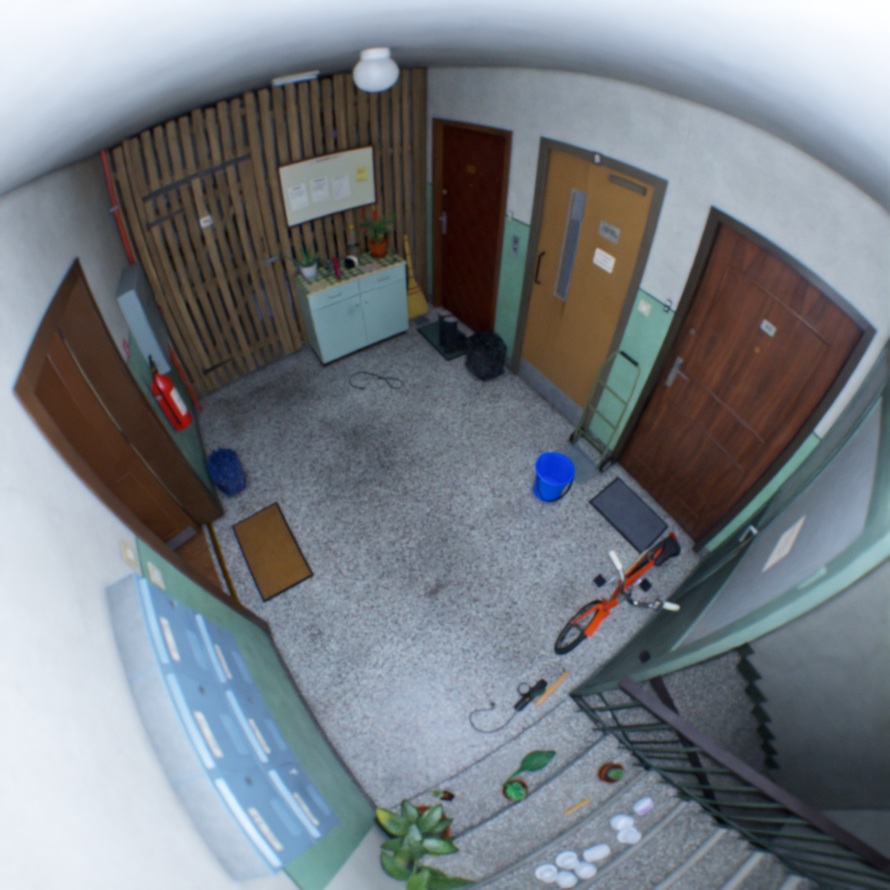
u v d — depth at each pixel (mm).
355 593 2379
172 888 172
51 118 173
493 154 2493
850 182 680
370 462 2999
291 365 3672
